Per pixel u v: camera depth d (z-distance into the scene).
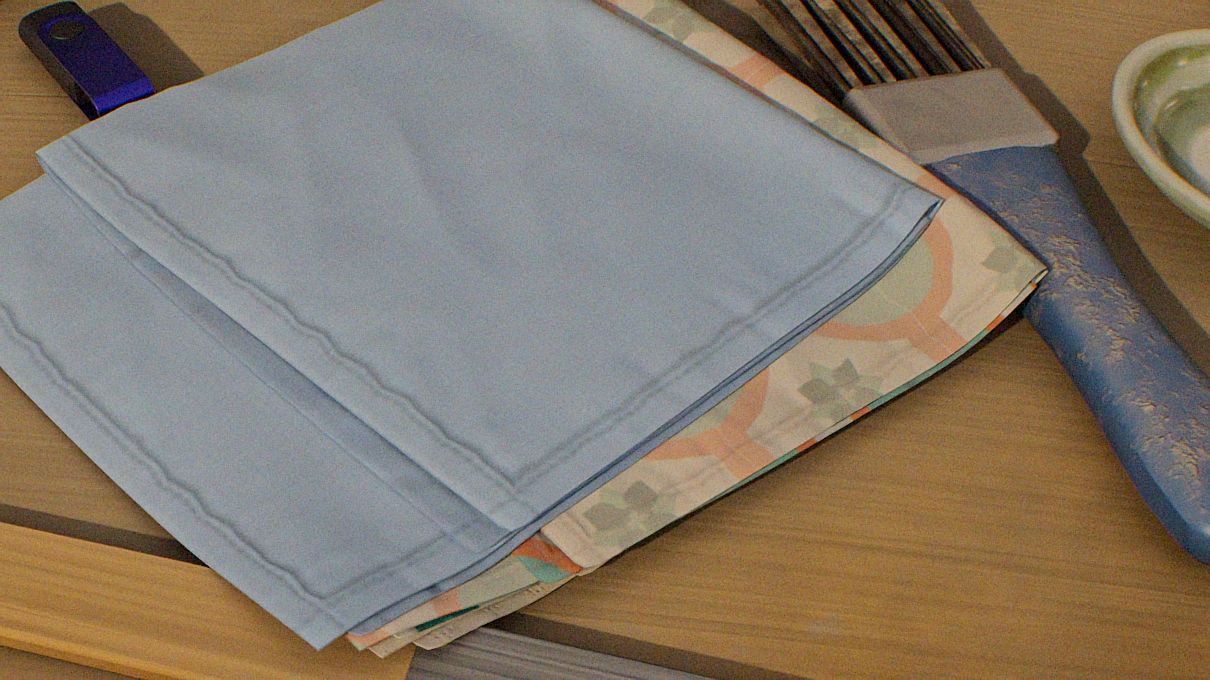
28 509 0.389
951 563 0.370
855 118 0.438
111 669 0.360
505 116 0.440
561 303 0.399
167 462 0.388
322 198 0.424
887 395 0.389
